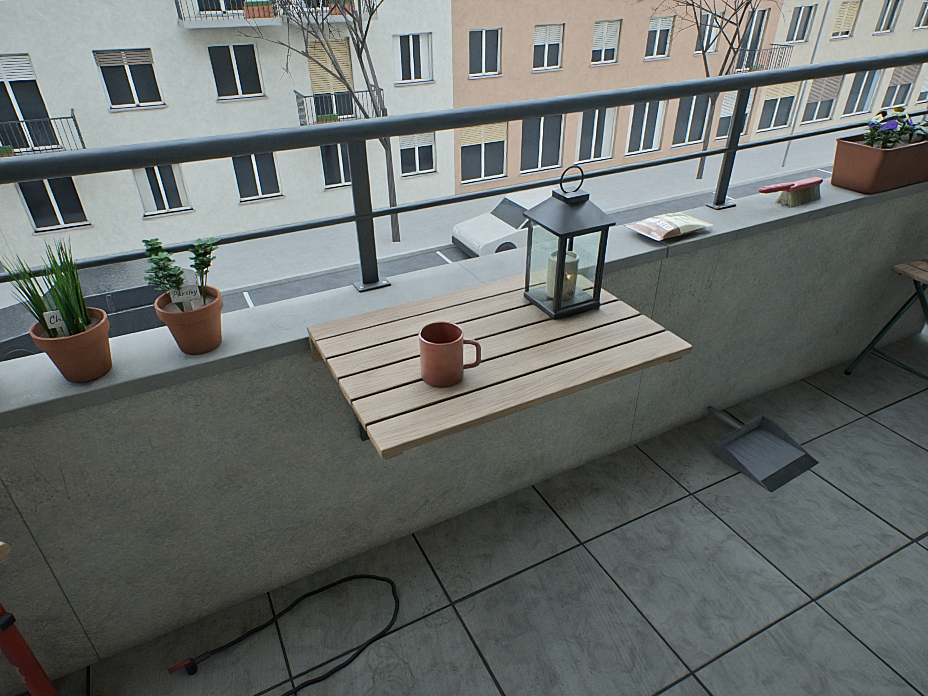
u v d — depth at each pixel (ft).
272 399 4.329
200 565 4.733
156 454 4.119
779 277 6.470
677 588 5.189
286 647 4.793
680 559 5.437
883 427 6.931
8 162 3.407
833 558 5.441
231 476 4.477
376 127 4.217
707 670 4.602
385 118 4.257
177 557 4.597
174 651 4.785
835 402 7.325
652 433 6.769
